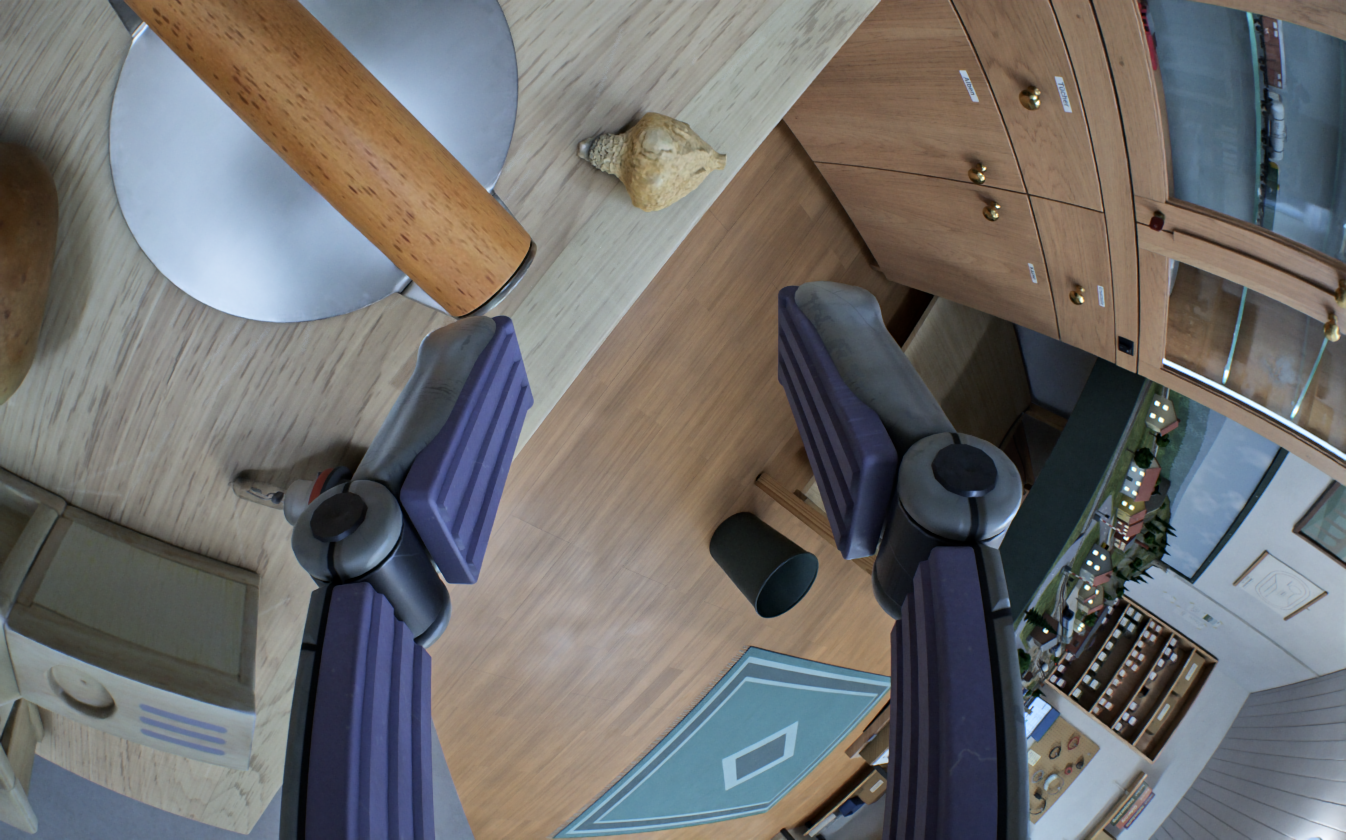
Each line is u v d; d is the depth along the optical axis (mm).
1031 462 2669
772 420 1534
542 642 1457
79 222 112
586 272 205
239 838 303
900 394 52
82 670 91
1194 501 1421
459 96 159
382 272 169
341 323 171
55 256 110
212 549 171
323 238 156
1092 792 2398
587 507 1352
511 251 113
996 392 1826
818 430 61
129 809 235
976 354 1648
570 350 213
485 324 76
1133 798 1996
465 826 514
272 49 75
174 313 141
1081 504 877
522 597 1365
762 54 202
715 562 1650
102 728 97
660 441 1379
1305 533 786
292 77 79
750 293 1342
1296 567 892
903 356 59
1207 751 1789
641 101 189
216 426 160
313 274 159
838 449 53
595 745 1779
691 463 1452
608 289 211
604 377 1243
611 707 1719
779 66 207
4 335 76
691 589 1648
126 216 120
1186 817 1422
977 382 1715
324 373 174
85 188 110
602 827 2114
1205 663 2175
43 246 87
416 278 111
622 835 2263
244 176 137
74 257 115
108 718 98
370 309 174
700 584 1658
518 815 1787
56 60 85
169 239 131
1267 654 1324
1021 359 1860
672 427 1380
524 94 170
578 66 174
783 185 1273
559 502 1309
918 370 1497
